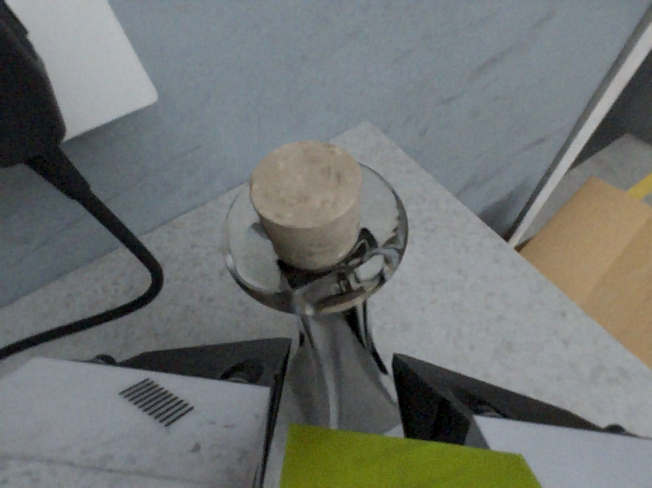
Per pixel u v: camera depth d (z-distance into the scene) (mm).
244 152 246
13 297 225
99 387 58
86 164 192
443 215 234
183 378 64
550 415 78
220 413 57
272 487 161
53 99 105
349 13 217
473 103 366
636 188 1315
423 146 370
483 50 314
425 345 190
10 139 103
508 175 575
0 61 90
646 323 437
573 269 483
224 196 257
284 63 216
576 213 530
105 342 204
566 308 195
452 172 452
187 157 224
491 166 509
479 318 195
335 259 52
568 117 543
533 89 417
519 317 194
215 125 219
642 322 438
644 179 1334
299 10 199
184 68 186
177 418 54
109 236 233
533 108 453
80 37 115
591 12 370
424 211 236
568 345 184
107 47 121
